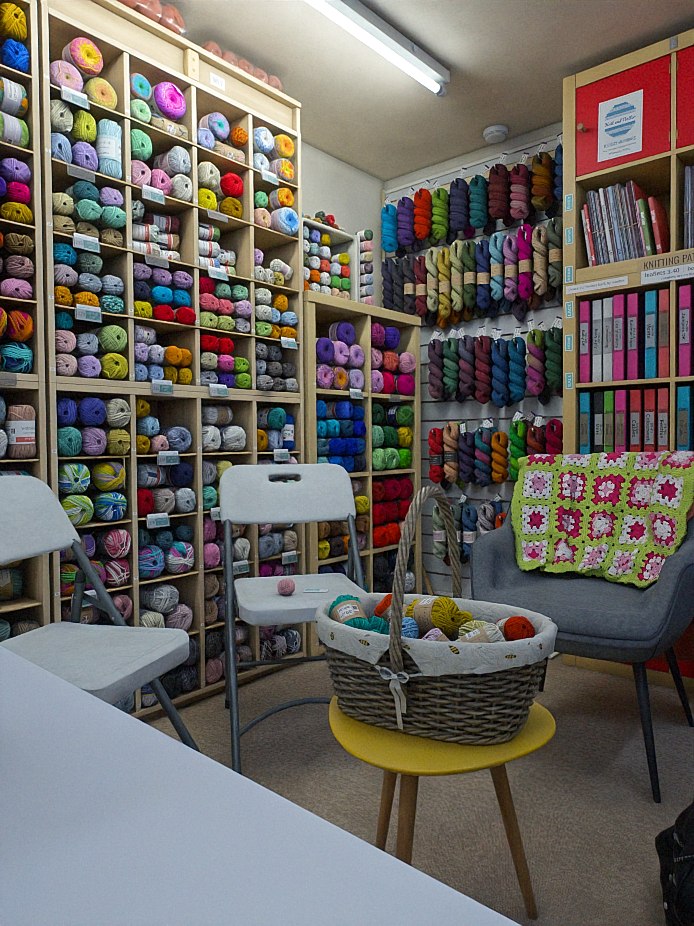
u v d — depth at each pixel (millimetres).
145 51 2022
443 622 1170
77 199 1874
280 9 2113
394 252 3476
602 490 2072
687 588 1588
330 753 1819
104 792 254
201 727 1993
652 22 2197
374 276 3475
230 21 2171
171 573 2142
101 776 267
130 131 2031
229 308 2263
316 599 1789
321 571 2621
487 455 2986
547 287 2845
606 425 2402
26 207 1720
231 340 2422
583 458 2147
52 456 1784
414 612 1215
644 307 2393
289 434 2501
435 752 1032
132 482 1973
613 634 1553
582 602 1688
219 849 218
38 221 1749
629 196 2344
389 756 1021
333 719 1158
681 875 1092
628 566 1894
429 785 1646
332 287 2799
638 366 2340
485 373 2977
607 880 1286
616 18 2174
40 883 202
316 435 2577
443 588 3326
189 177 2145
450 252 3072
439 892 196
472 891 1258
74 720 321
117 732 307
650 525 1903
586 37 2276
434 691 1051
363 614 1204
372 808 1545
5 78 1698
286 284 2556
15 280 1711
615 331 2361
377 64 2427
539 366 2794
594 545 2021
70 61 1836
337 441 2659
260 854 215
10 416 1713
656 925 1166
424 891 197
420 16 2155
